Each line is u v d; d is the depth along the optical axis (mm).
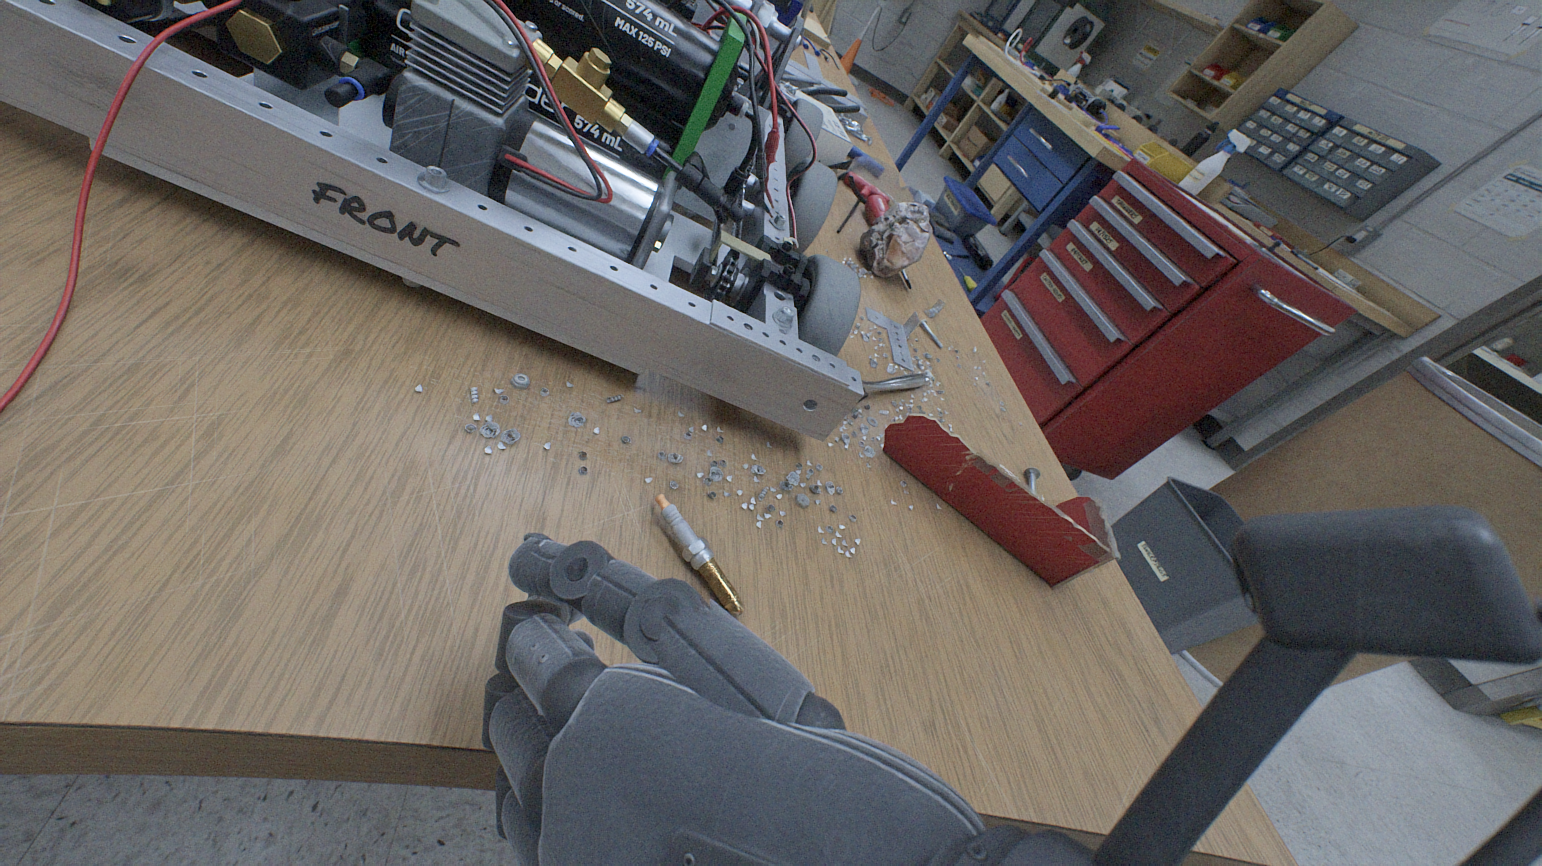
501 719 191
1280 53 3631
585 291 372
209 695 222
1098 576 557
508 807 191
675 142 494
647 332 390
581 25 433
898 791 130
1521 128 2931
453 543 295
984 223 3208
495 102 376
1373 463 1655
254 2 344
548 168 394
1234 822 429
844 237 835
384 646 254
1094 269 2042
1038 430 710
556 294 374
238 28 346
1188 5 4567
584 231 417
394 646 256
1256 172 3793
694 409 444
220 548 252
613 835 143
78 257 297
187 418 279
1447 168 3091
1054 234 4378
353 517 282
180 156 329
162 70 306
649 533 352
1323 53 3663
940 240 3049
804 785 132
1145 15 4867
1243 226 3143
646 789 141
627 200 409
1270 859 422
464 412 348
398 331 365
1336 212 3391
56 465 248
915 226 767
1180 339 1814
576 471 357
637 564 335
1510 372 3836
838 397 421
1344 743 2041
